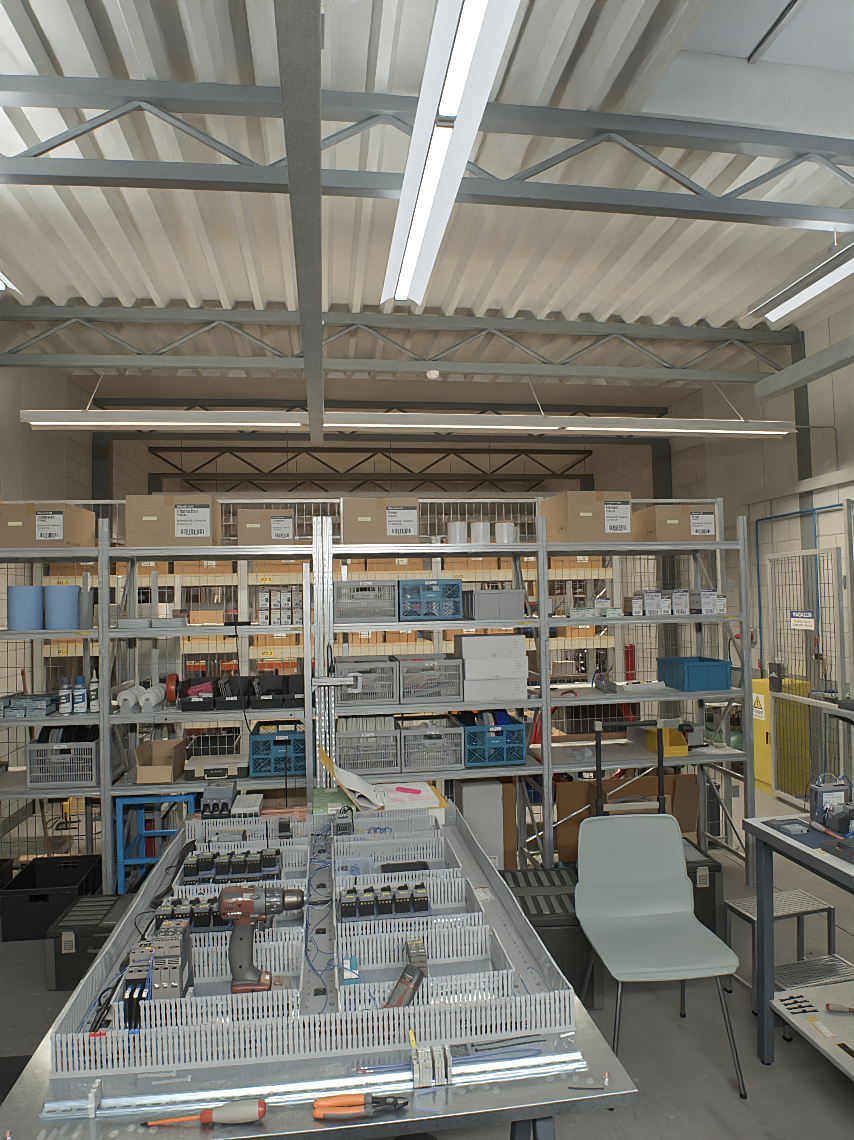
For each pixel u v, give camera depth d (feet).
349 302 18.186
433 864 7.616
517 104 10.965
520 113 10.539
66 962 10.343
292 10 2.917
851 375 18.204
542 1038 4.498
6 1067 8.497
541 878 11.063
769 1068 8.284
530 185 10.546
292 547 12.732
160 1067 4.212
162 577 20.065
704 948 8.277
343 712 12.744
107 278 15.990
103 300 17.671
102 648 12.186
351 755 13.171
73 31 8.862
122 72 10.009
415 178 8.989
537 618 14.031
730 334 19.818
